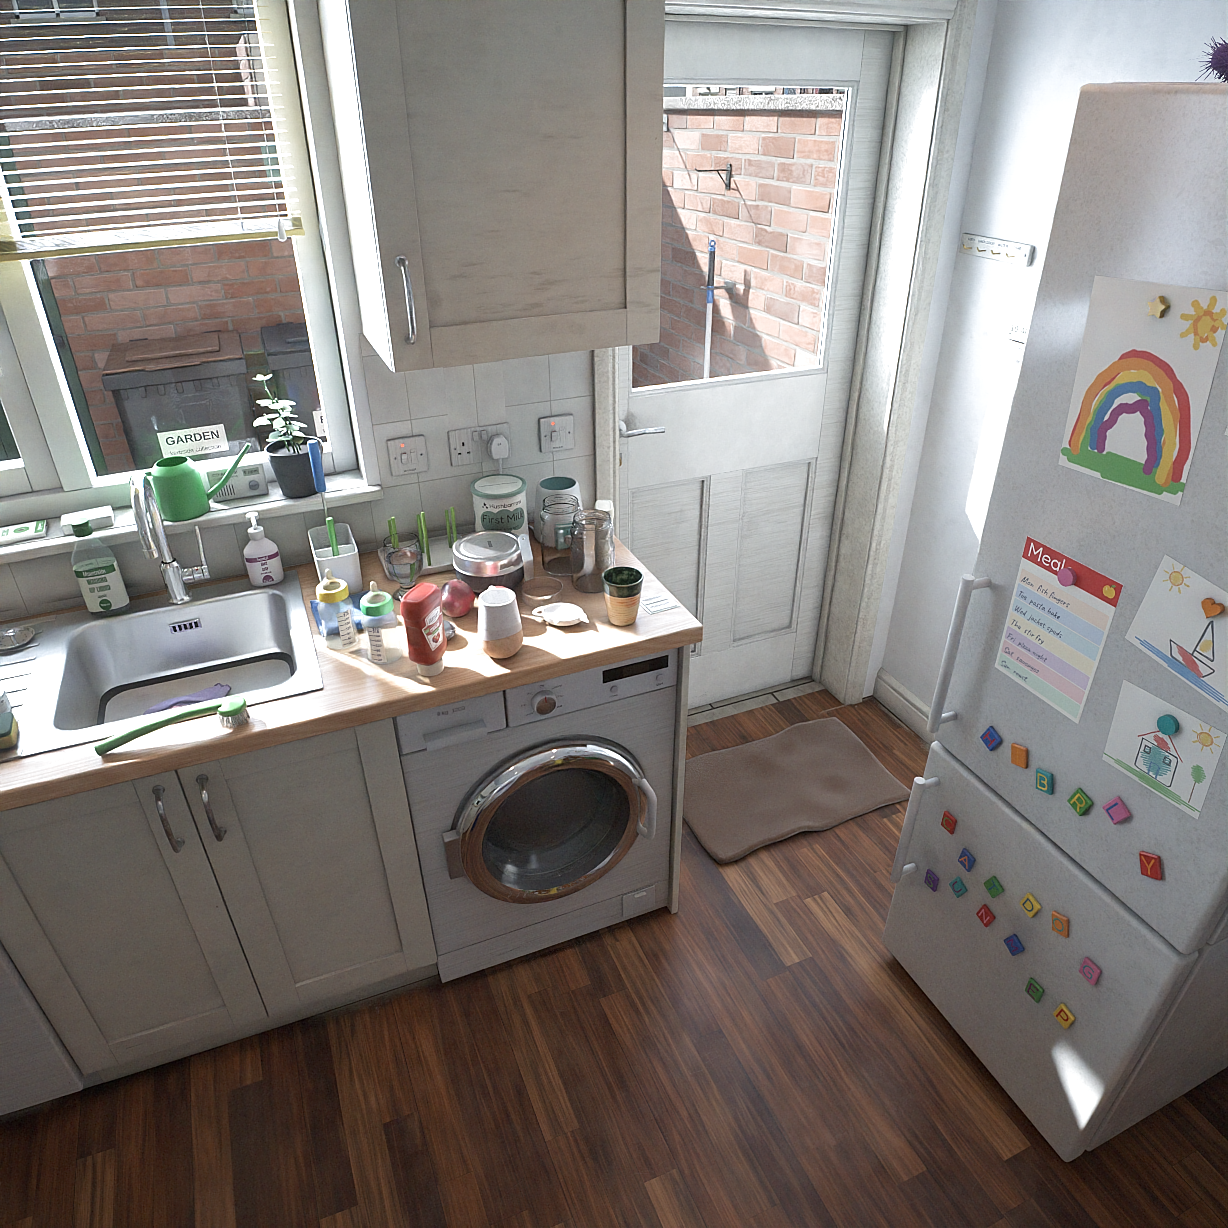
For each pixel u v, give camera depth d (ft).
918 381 7.966
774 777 8.684
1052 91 6.203
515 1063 6.147
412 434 6.326
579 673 5.668
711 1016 6.460
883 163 7.293
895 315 7.644
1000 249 6.937
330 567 5.865
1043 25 6.132
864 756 8.913
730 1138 5.670
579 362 6.564
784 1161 5.534
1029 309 6.863
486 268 4.862
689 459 8.083
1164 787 4.137
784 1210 5.274
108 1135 5.658
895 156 7.196
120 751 4.601
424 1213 5.274
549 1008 6.531
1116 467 4.024
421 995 6.630
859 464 8.592
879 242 7.602
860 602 9.106
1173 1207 5.194
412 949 6.257
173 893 5.224
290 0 4.895
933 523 8.474
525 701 5.604
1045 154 6.389
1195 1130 5.605
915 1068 6.069
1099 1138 5.331
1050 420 4.321
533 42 4.386
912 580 8.953
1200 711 3.879
